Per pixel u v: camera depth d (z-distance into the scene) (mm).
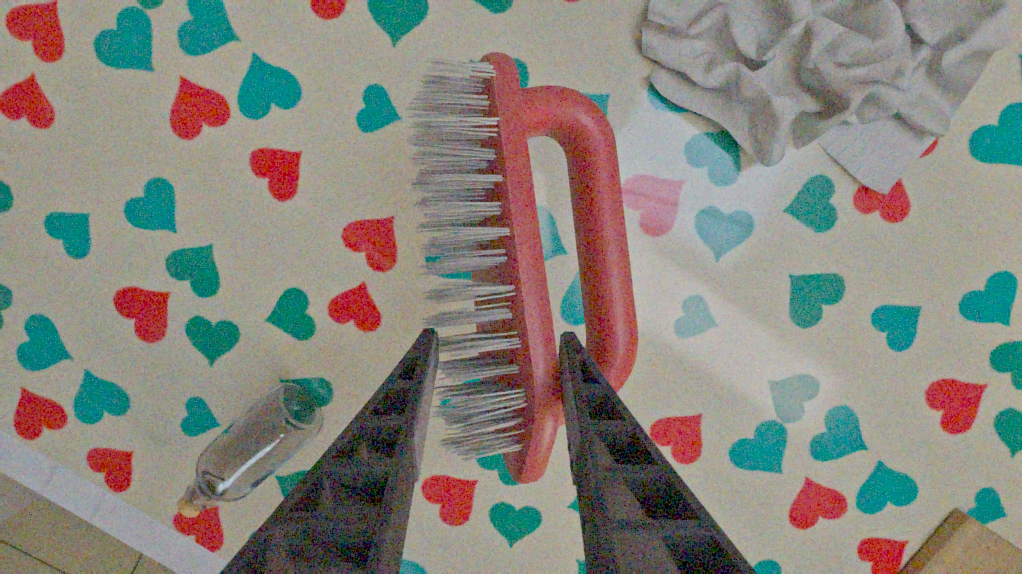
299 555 118
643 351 315
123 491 338
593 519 119
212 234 311
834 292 306
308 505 123
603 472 127
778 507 328
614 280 202
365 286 313
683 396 318
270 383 324
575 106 202
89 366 326
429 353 170
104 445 334
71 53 297
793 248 303
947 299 305
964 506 325
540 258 175
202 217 309
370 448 145
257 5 290
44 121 303
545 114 199
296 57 294
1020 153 292
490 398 170
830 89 254
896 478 323
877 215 299
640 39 288
